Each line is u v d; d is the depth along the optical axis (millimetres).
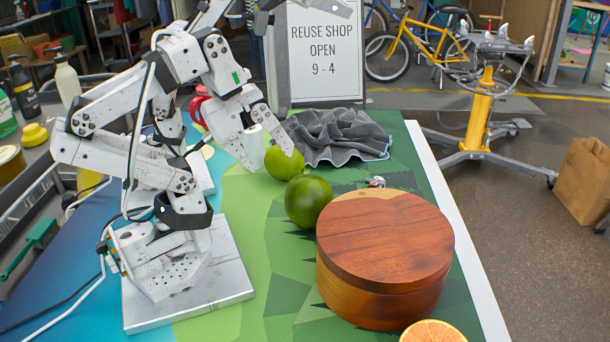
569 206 1735
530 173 1933
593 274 1365
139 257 372
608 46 5436
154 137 533
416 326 332
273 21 483
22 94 867
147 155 359
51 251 467
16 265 851
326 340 358
